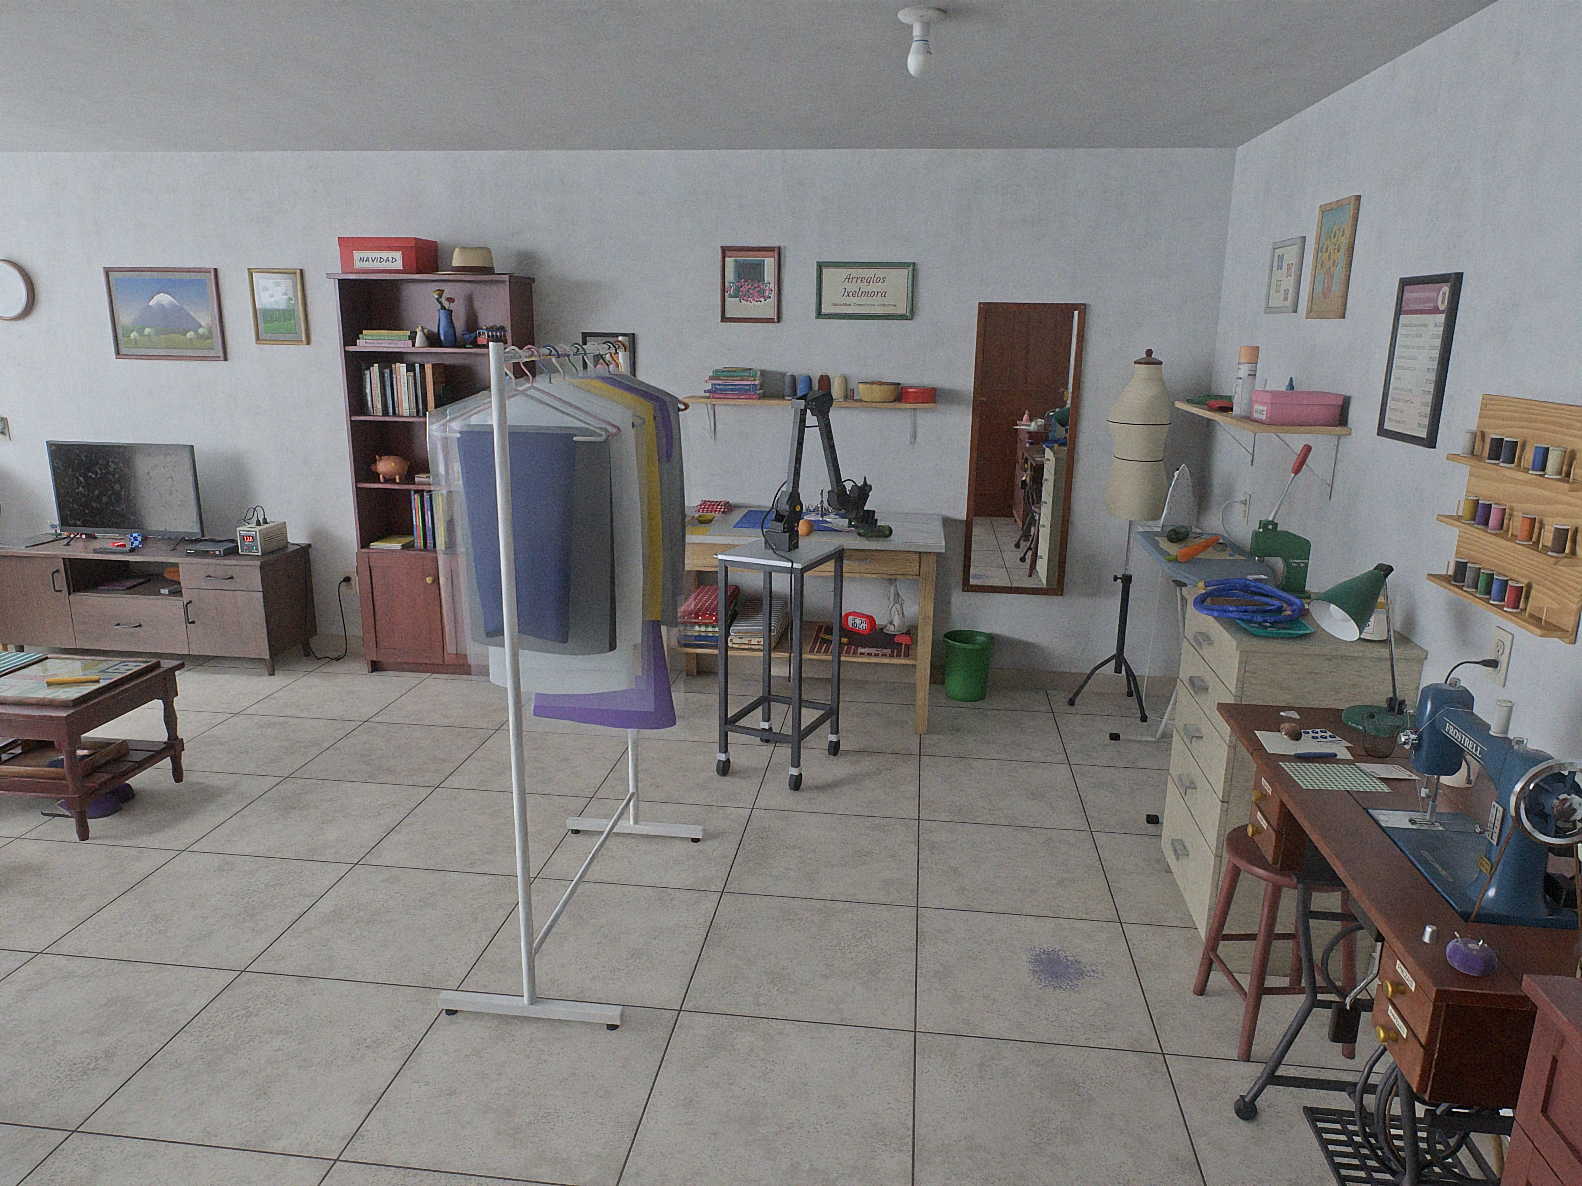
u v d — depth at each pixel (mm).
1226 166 4372
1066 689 4978
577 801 3766
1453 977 1504
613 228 4728
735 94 3462
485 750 4197
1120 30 2646
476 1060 2448
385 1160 2155
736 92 3432
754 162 4589
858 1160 2172
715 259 4707
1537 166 2180
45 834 3473
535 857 3371
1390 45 2748
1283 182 3757
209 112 3908
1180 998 2711
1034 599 4903
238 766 4015
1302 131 3585
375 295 4911
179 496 5031
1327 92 3306
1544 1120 1328
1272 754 2281
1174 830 3168
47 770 3528
